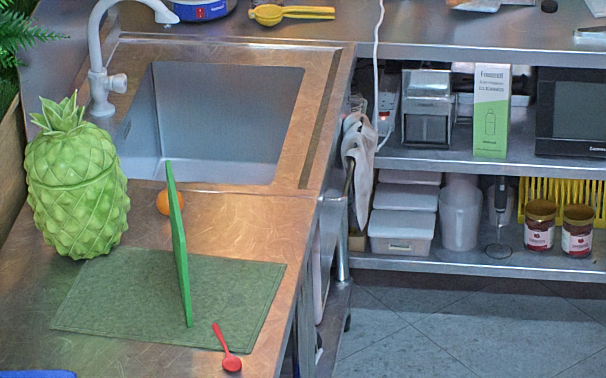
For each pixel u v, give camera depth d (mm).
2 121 3421
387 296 4654
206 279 3309
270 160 4184
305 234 3433
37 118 3273
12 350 3152
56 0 3715
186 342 3148
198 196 3561
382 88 4523
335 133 3774
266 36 4137
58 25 3741
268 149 4168
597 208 4524
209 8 4178
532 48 4045
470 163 4267
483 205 4669
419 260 4466
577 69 4108
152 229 3466
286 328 3194
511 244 4512
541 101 4173
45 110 3284
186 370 3087
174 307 3238
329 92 3907
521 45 4059
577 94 4156
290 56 4069
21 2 3808
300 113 3846
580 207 4425
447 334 4506
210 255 3375
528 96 4449
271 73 4051
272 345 3140
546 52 4040
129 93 3947
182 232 3077
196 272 3329
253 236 3433
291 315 3250
